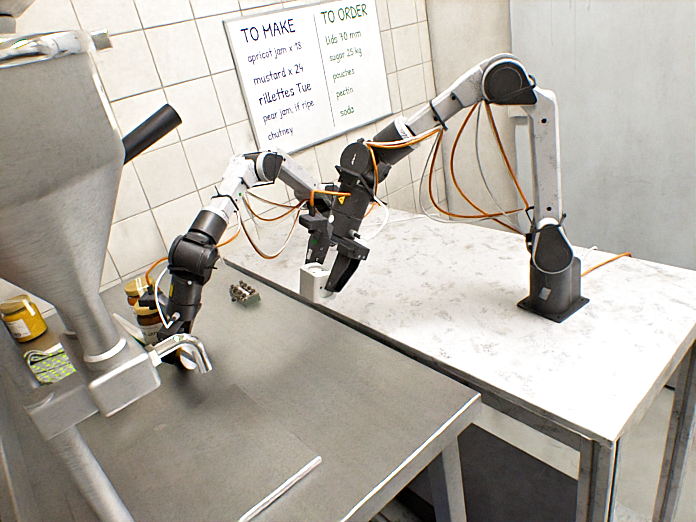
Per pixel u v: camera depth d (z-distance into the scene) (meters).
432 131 0.743
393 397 0.753
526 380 0.716
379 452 0.664
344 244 0.816
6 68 0.347
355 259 0.820
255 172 0.987
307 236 1.372
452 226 1.240
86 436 0.811
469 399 0.717
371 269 1.121
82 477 0.541
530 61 1.586
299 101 1.613
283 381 0.840
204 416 0.781
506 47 1.706
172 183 1.420
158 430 0.791
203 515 0.614
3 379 1.027
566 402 0.663
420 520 1.313
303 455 0.670
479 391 0.757
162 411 0.832
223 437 0.731
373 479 0.627
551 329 0.806
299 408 0.772
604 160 1.542
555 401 0.669
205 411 0.792
